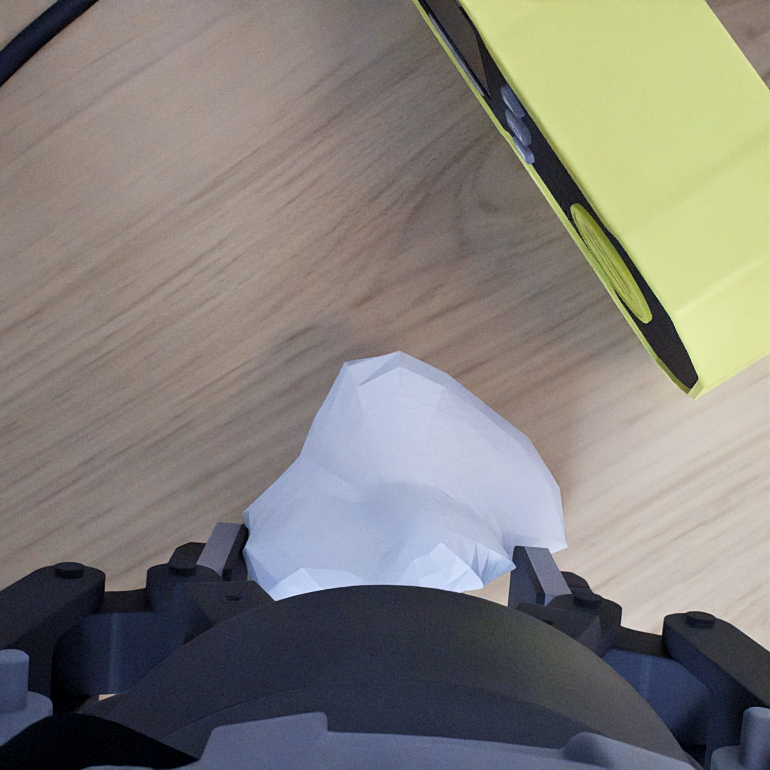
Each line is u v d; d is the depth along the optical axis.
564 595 0.225
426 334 0.297
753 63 0.290
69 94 0.318
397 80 0.304
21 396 0.312
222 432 0.303
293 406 0.300
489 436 0.267
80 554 0.306
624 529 0.285
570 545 0.286
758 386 0.283
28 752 0.079
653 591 0.282
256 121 0.309
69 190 0.315
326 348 0.300
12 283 0.315
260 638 0.123
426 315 0.297
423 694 0.104
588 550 0.286
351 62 0.306
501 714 0.103
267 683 0.110
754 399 0.283
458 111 0.301
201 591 0.193
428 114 0.302
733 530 0.281
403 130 0.302
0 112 0.321
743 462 0.282
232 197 0.308
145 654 0.214
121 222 0.312
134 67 0.316
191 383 0.305
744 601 0.279
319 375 0.300
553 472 0.289
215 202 0.309
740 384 0.284
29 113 0.319
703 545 0.282
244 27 0.312
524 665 0.117
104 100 0.316
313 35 0.309
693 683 0.210
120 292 0.310
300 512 0.249
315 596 0.132
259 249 0.306
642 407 0.287
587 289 0.291
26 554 0.308
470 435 0.264
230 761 0.065
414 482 0.257
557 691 0.113
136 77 0.315
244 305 0.305
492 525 0.262
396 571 0.240
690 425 0.285
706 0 0.293
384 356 0.269
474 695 0.105
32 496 0.309
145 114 0.314
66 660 0.209
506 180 0.297
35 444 0.310
